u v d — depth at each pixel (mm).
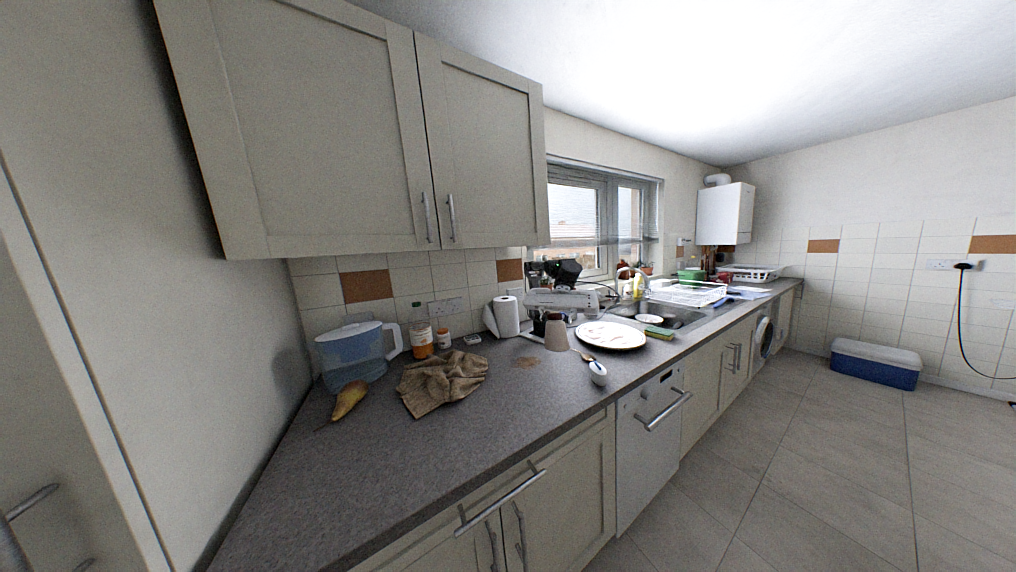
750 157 1975
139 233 295
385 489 370
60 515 218
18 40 217
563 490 578
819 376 1623
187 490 301
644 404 737
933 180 1410
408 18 658
